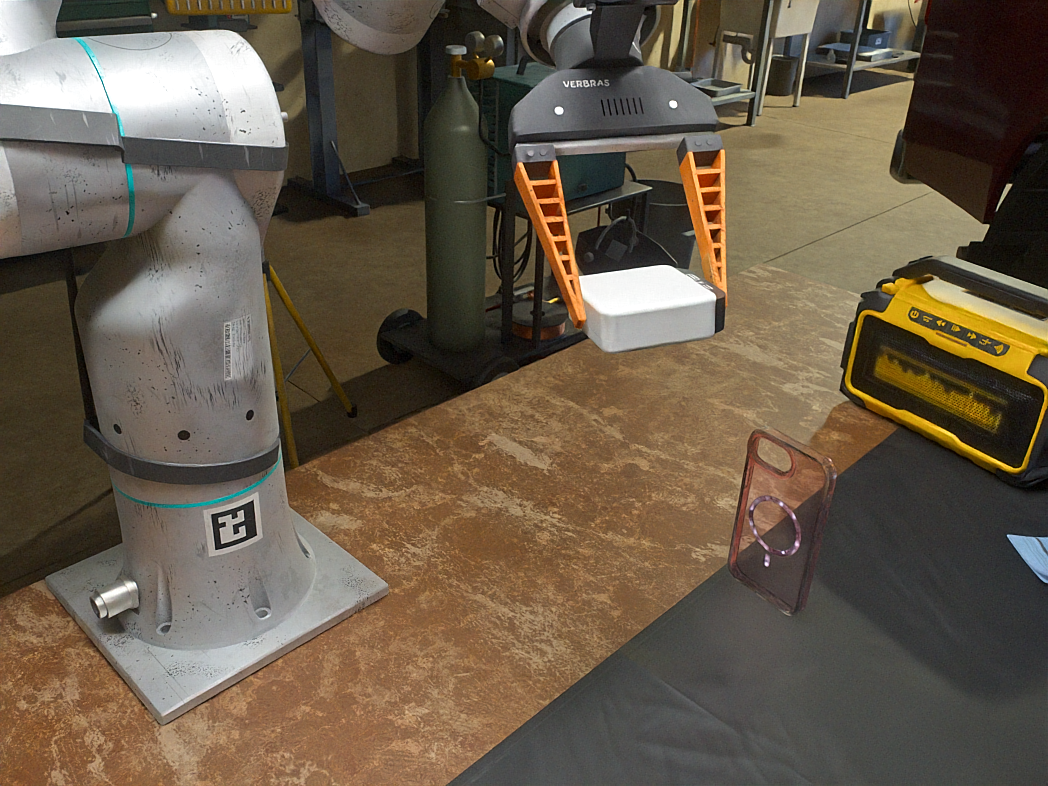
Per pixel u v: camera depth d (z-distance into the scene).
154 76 0.539
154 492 0.648
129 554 0.697
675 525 0.871
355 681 0.690
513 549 0.832
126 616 0.711
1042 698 0.697
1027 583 0.814
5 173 0.495
